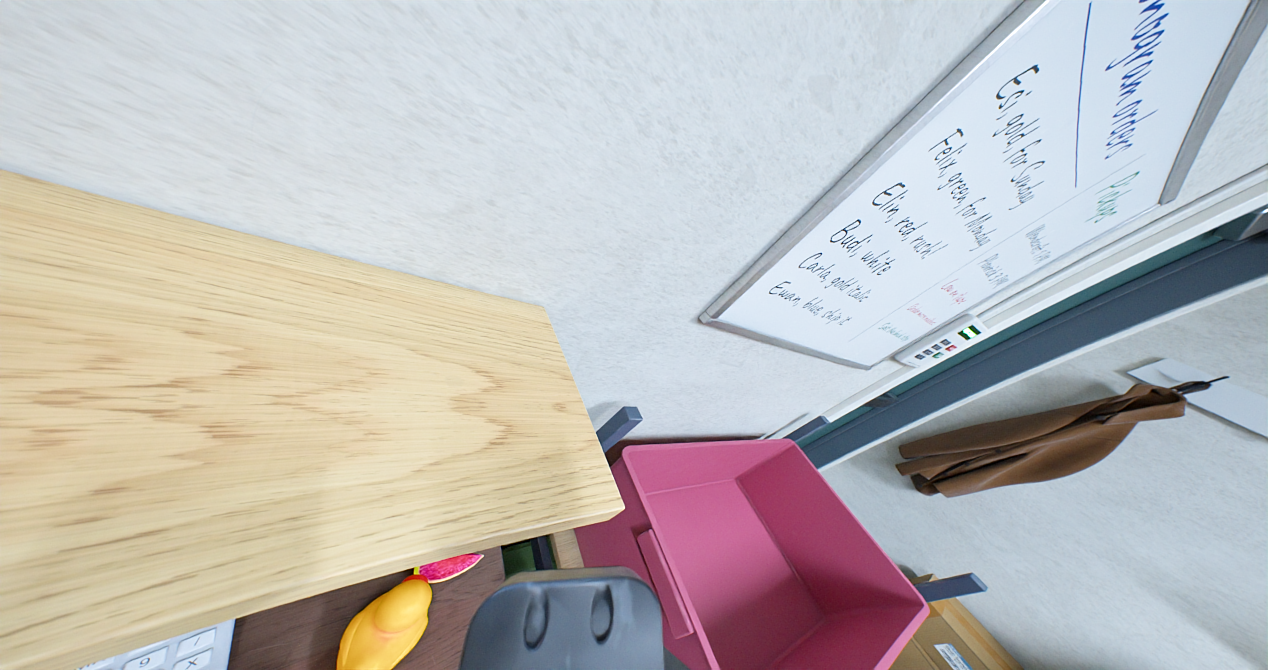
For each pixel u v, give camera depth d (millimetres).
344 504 168
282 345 205
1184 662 1529
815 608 960
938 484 1818
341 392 202
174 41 193
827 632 863
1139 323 1468
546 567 682
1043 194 527
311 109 217
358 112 222
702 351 577
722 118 293
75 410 154
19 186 207
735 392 767
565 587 98
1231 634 1483
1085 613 1649
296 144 226
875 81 318
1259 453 1472
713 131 298
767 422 1036
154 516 143
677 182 321
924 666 1671
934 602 1700
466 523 187
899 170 391
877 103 334
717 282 450
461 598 512
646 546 559
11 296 172
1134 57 392
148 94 202
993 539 1813
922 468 1858
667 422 772
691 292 448
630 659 94
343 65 208
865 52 297
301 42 200
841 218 417
